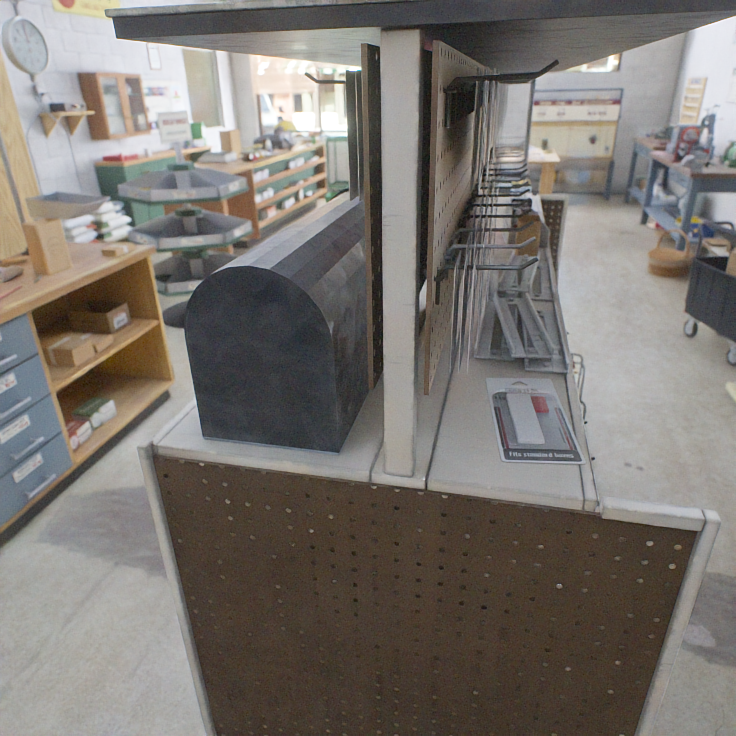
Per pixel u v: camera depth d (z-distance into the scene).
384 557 0.648
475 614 0.654
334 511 0.635
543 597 0.620
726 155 5.569
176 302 4.845
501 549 0.604
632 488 2.500
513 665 0.677
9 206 2.795
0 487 2.169
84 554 2.206
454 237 0.651
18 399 2.208
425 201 0.802
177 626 1.900
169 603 1.986
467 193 0.832
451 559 0.626
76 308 2.991
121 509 2.441
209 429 0.660
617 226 7.098
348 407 0.655
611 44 0.656
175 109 8.073
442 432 0.672
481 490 0.582
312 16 0.422
